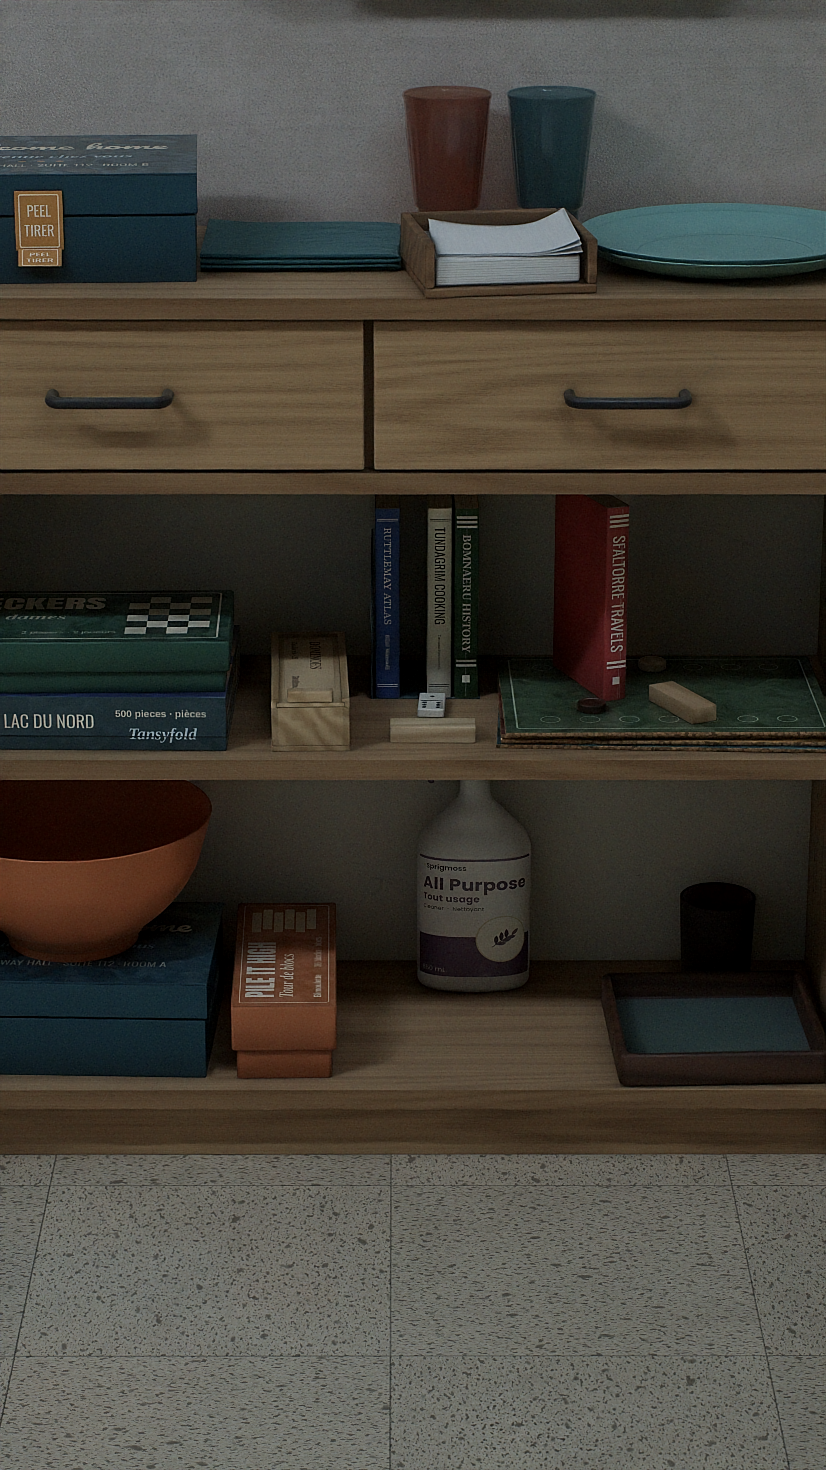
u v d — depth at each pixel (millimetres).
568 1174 3107
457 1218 3026
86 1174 3107
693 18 3089
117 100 3112
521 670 3165
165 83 3107
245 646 3267
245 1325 2846
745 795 3318
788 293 2861
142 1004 3095
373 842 3333
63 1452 2658
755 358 2871
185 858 3100
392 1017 3243
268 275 2928
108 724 3003
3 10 3085
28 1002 3098
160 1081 3109
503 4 3084
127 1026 3102
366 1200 3059
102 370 2873
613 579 3046
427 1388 2750
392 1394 2741
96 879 3041
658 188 3139
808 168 3134
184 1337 2827
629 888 3349
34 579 3244
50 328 2861
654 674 3155
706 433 2892
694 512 3224
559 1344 2816
